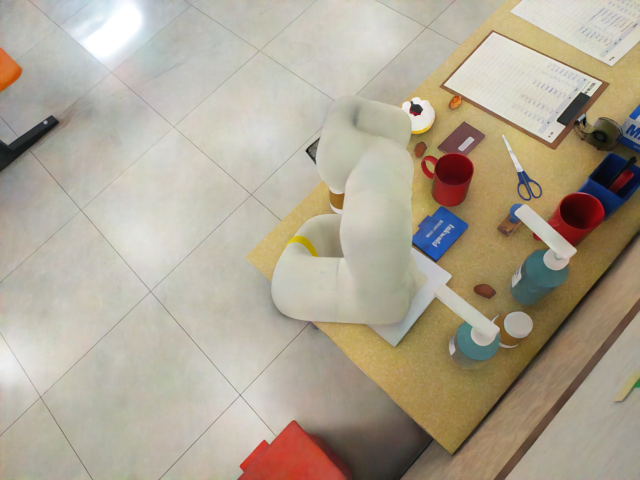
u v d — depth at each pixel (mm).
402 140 610
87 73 2468
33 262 2053
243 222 1935
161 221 2012
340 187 559
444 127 1081
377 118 603
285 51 2266
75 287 1963
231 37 2373
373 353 912
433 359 887
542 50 1114
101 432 1700
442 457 947
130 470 1628
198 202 2015
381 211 455
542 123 1033
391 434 1521
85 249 2029
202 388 1695
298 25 2319
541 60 1098
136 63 2428
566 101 1044
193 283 1868
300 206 1069
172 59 2390
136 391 1736
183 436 1641
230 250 1895
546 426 466
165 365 1755
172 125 2216
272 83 2201
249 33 2361
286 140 2057
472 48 1155
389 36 2183
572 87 1055
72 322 1900
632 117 918
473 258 948
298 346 1691
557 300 886
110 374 1782
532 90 1071
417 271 869
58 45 2602
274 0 2422
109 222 2061
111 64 2461
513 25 1159
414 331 914
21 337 1917
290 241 617
